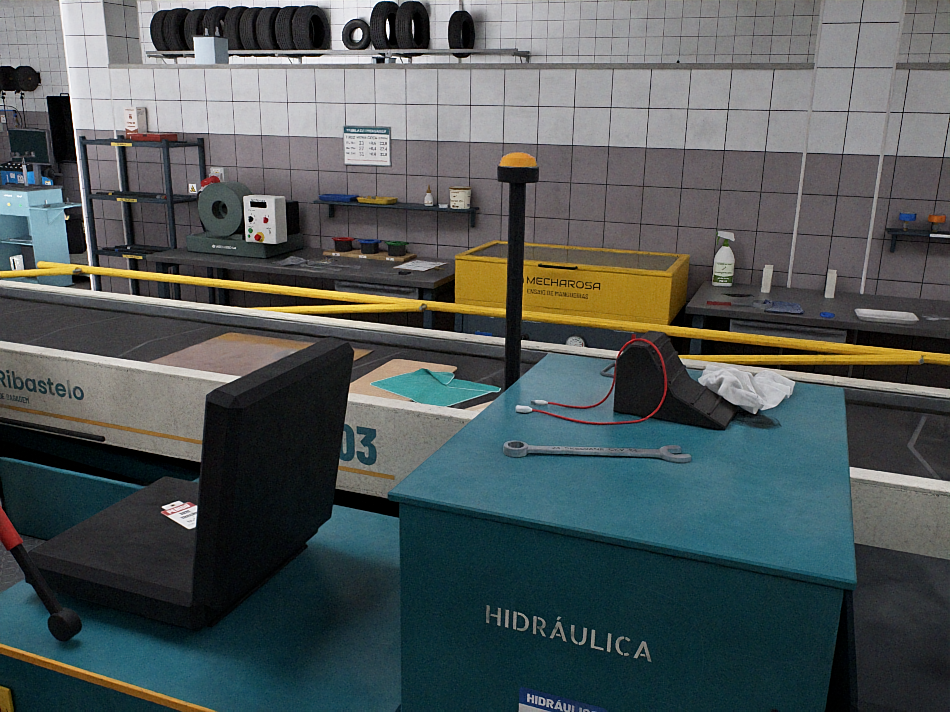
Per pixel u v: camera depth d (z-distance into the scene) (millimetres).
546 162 4748
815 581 1031
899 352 2629
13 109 13781
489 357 3020
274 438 1669
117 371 2621
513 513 1169
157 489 2132
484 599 1229
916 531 1881
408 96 4942
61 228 8335
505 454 1364
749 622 1090
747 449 1404
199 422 2554
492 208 4932
